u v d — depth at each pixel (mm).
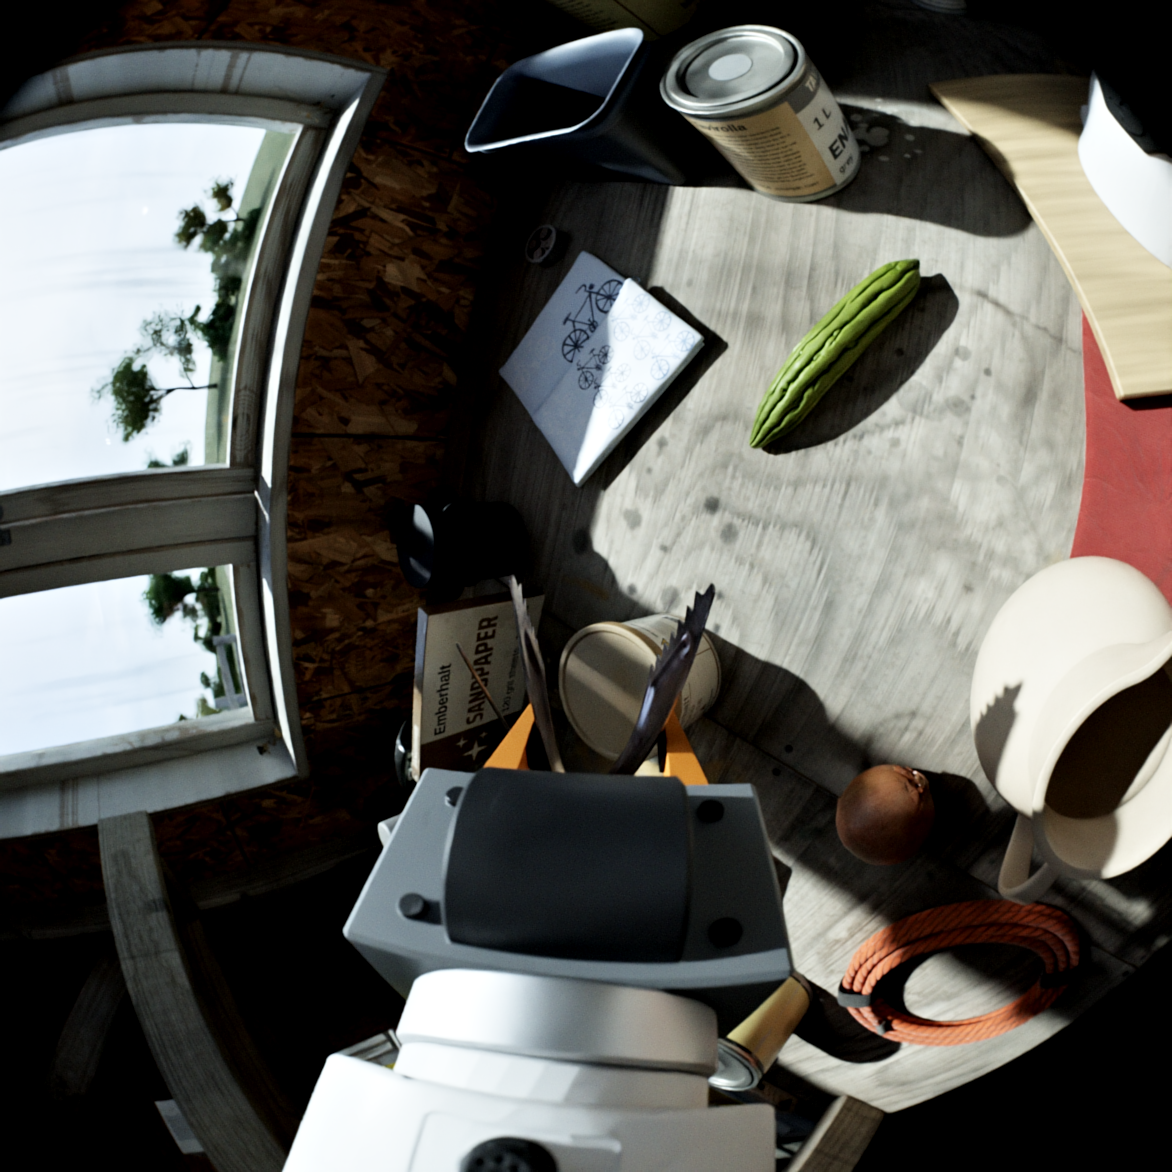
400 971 70
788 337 284
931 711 247
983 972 179
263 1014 475
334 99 302
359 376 495
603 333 383
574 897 66
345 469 539
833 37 115
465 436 585
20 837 257
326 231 363
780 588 325
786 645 326
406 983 74
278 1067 379
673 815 75
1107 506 139
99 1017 191
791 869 330
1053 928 130
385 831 465
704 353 336
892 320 226
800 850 324
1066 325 132
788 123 157
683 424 362
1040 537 182
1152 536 113
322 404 479
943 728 240
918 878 245
